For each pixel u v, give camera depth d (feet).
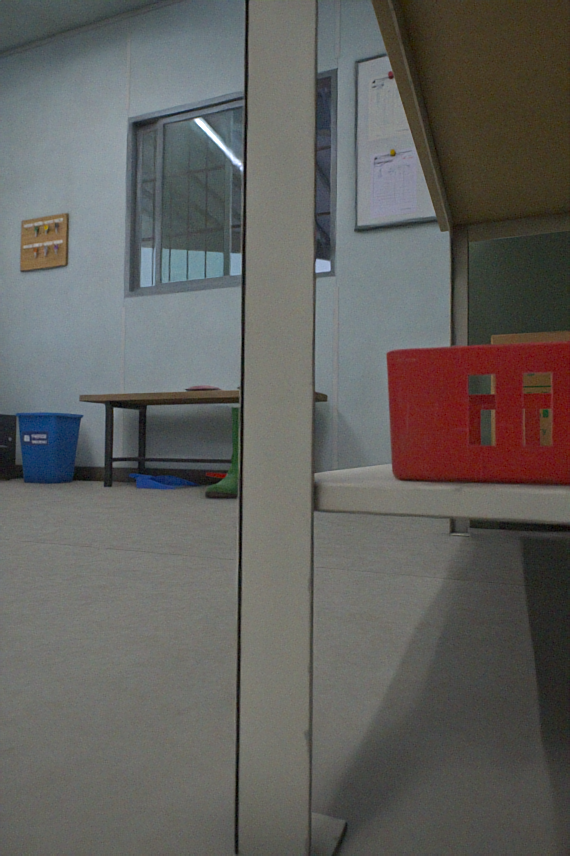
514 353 0.852
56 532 4.149
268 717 0.863
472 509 0.788
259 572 0.878
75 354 10.451
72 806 1.003
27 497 6.889
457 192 3.779
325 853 0.880
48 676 1.565
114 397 8.671
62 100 10.788
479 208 4.027
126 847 0.902
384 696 1.459
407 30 2.319
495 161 3.367
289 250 0.880
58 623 2.031
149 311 9.903
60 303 10.622
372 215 8.464
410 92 2.723
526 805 1.018
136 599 2.359
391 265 8.401
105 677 1.562
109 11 10.284
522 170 3.473
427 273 8.208
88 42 10.613
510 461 0.855
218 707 1.389
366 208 8.503
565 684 1.545
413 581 2.725
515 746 1.220
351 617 2.137
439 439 0.890
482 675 1.601
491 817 0.984
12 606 2.239
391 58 2.486
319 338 8.762
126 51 10.290
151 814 0.983
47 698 1.429
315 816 0.968
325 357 8.716
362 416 8.474
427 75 2.597
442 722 1.324
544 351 0.838
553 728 1.300
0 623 2.025
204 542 3.777
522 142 3.156
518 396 0.850
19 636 1.890
